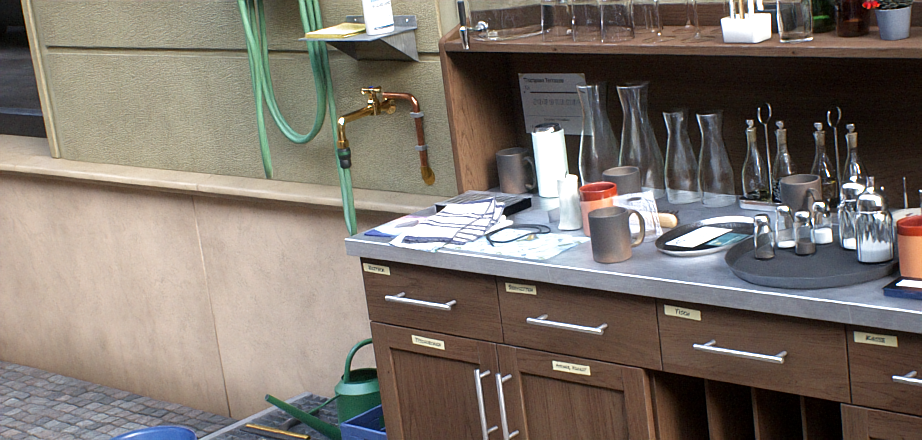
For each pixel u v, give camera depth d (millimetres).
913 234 3083
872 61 3536
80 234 5916
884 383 3063
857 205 3208
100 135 5717
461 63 4123
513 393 3732
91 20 5574
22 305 6320
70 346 6164
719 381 3440
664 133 3961
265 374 5396
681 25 3845
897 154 3555
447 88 4108
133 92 5521
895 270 3171
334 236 4980
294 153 5046
